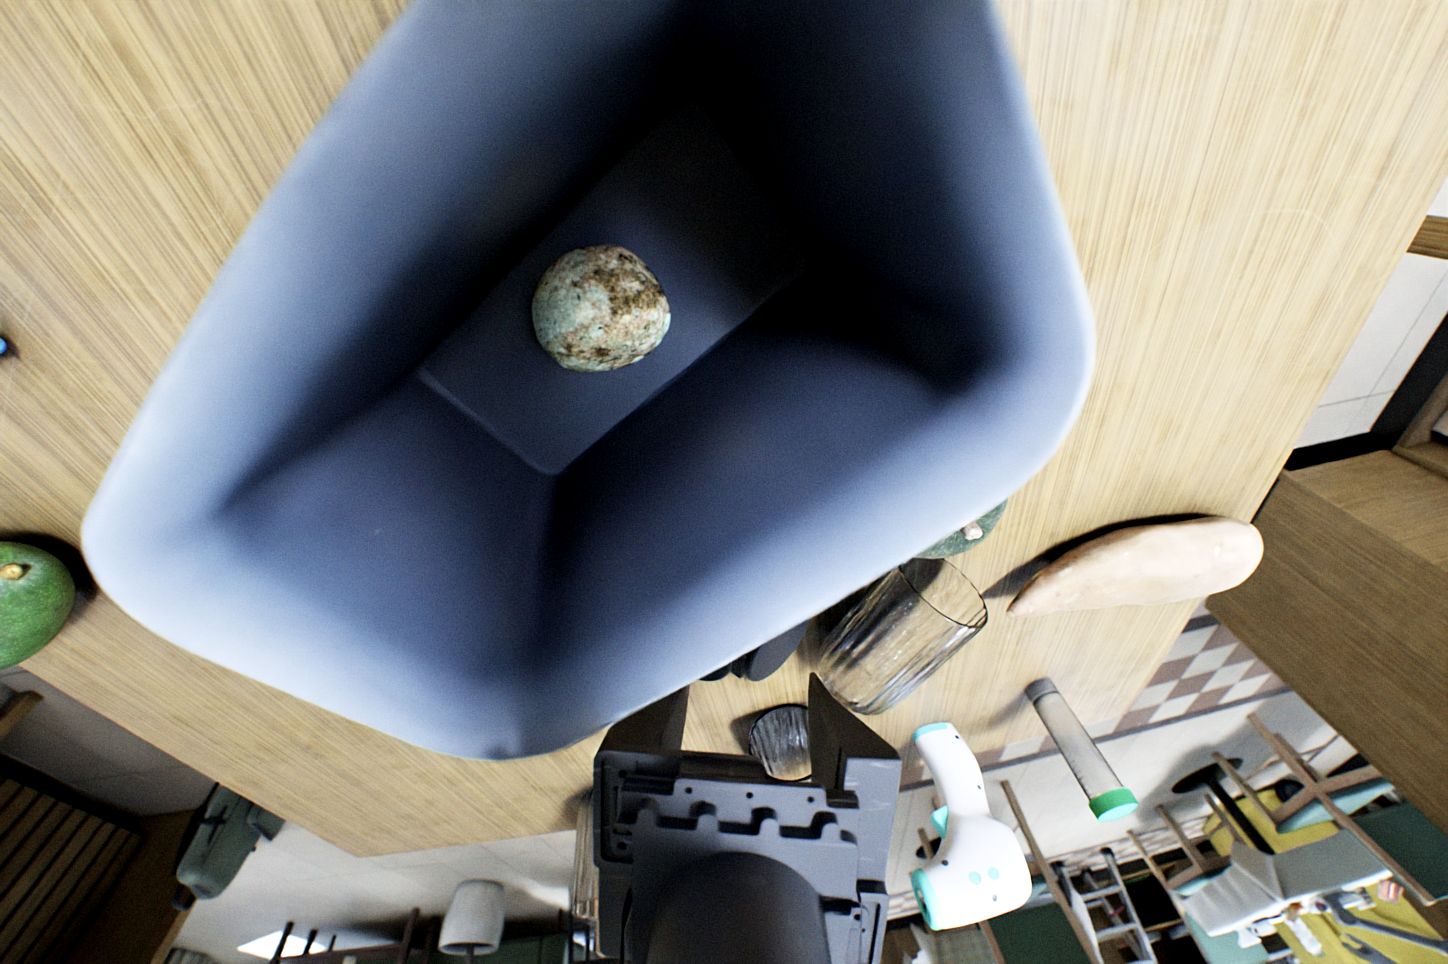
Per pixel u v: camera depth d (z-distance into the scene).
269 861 2.303
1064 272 0.086
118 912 1.625
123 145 0.157
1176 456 0.301
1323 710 1.267
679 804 0.163
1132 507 0.325
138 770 1.712
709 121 0.175
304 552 0.142
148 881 1.702
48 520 0.241
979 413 0.118
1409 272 1.046
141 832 1.865
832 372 0.161
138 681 0.324
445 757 0.418
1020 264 0.089
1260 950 2.941
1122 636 0.422
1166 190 0.205
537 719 0.164
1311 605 1.261
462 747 0.159
